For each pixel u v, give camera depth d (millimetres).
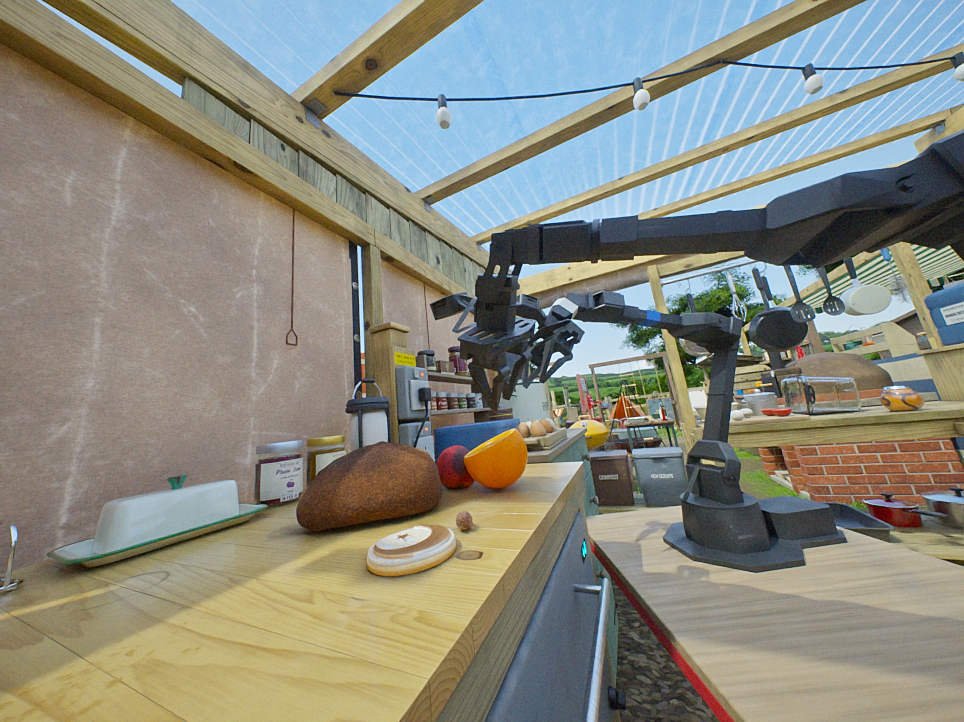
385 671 143
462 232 1777
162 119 573
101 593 262
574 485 490
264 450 533
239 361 654
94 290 487
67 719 137
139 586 268
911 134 1595
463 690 161
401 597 202
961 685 281
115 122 548
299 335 791
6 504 387
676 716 983
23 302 426
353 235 978
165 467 522
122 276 519
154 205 575
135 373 511
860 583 431
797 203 237
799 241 256
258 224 749
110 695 148
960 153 197
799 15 874
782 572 477
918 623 353
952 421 1099
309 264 860
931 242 245
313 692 136
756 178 1811
